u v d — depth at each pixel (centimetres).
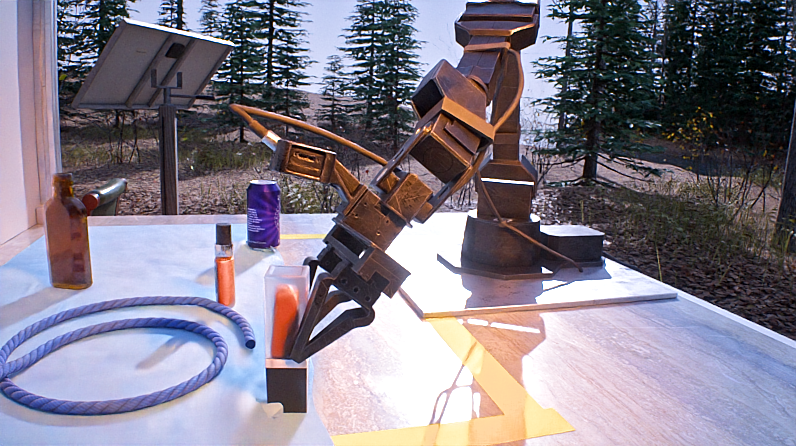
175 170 304.3
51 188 111.0
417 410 47.0
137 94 291.4
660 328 68.2
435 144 45.4
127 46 257.8
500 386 51.8
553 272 86.2
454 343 61.5
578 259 93.8
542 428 44.7
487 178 89.4
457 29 66.4
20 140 99.6
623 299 77.6
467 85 51.5
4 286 69.9
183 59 301.8
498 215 84.5
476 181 90.4
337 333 42.6
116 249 92.1
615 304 76.9
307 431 42.7
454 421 45.4
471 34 63.7
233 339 59.1
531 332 65.6
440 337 63.0
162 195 305.0
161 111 295.1
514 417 46.3
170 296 67.9
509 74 77.3
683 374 55.2
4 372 43.4
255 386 47.1
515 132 82.9
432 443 42.1
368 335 62.6
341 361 55.6
